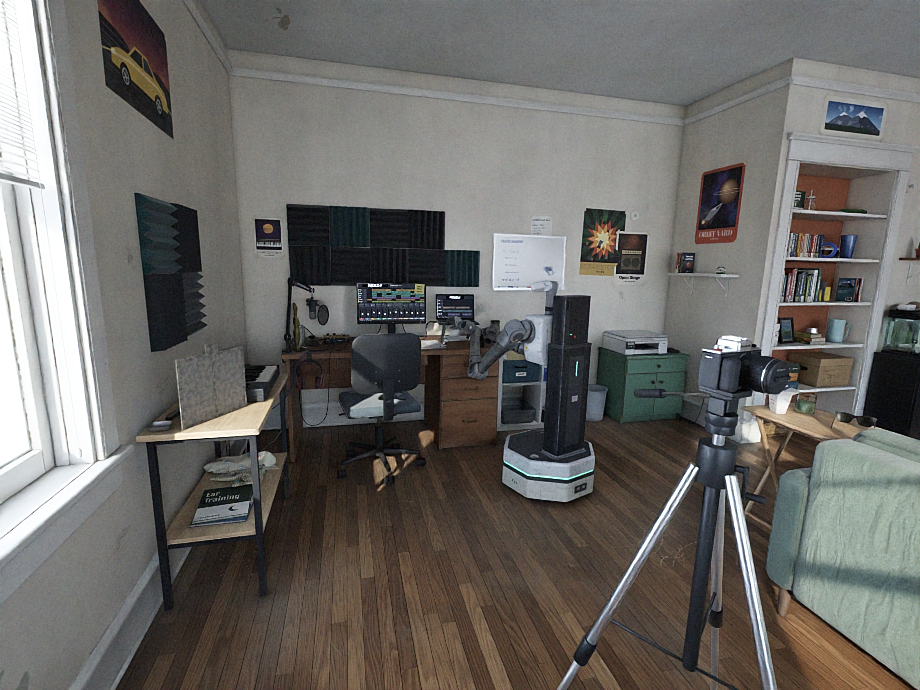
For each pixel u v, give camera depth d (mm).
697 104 3920
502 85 3624
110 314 1492
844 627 1507
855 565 1468
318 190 3429
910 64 3146
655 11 2562
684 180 4092
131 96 1680
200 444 2356
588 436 3639
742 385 829
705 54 3062
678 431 3793
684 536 2306
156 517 1681
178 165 2145
